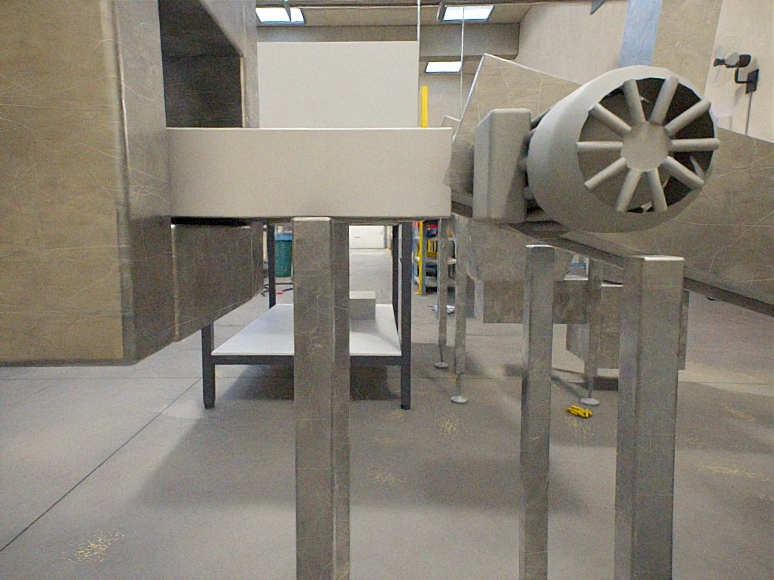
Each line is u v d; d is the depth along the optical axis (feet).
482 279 7.212
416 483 4.853
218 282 1.693
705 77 6.971
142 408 6.917
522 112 1.050
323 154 1.341
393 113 6.327
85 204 1.079
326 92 6.322
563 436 5.967
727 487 4.918
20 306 1.105
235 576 3.614
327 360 1.290
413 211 1.352
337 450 2.205
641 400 1.285
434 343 10.674
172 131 1.343
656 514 1.315
